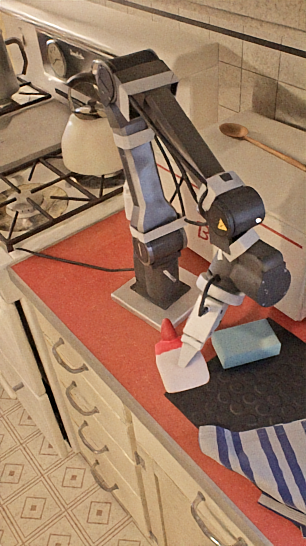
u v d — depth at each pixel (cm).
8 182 129.9
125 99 69.1
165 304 95.6
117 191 125.0
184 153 67.0
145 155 82.7
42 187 127.5
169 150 66.8
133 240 90.1
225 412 79.8
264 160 97.4
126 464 119.4
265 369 85.4
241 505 69.2
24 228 120.2
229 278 68.8
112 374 86.8
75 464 172.3
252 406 80.3
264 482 68.5
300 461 71.2
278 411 79.3
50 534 155.8
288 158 95.3
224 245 66.5
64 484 167.3
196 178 66.5
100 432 125.5
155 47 117.5
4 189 134.2
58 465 172.4
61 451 160.9
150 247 86.7
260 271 62.8
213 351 89.2
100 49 129.9
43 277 106.4
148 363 88.1
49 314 98.5
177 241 89.2
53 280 105.6
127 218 119.4
